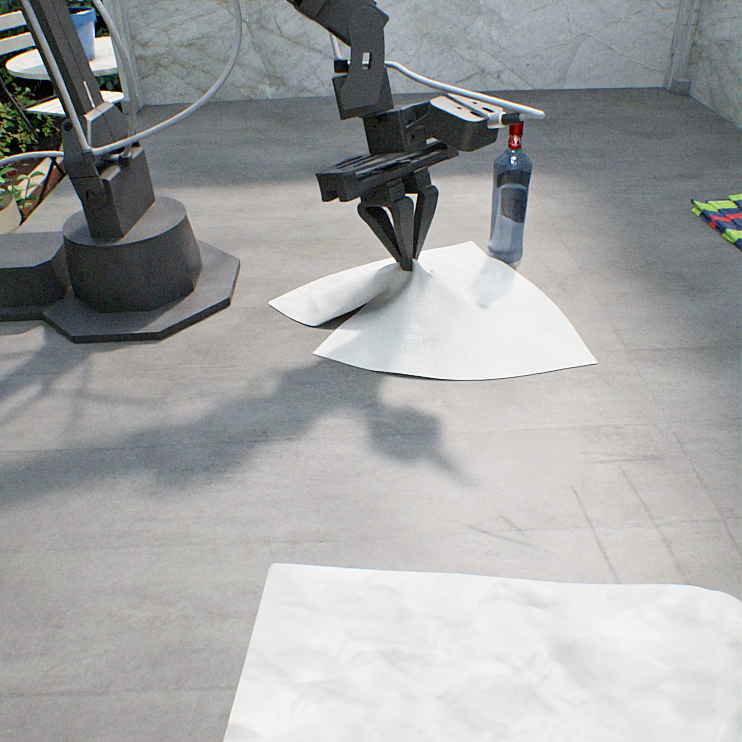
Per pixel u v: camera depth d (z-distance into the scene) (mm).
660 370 584
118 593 417
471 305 666
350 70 538
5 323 678
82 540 451
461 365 593
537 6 1241
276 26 1248
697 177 942
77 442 530
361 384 580
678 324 641
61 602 412
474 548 438
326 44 1270
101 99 620
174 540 449
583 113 1197
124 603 411
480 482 485
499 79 1320
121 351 631
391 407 555
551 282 712
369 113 565
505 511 462
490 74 1313
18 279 667
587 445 512
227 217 869
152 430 540
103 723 351
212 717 353
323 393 572
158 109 1295
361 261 761
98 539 451
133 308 667
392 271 645
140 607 408
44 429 544
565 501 468
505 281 713
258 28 1248
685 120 1156
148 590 418
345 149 1068
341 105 562
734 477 480
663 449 506
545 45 1283
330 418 546
